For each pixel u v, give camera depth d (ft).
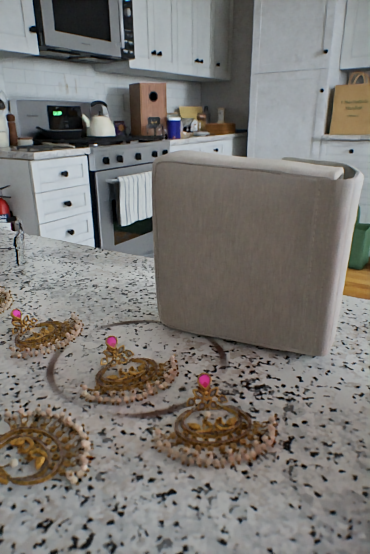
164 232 0.999
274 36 10.762
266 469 0.660
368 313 1.165
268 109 11.352
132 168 8.556
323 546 0.544
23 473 0.661
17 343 1.020
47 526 0.576
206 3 11.742
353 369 0.912
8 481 0.633
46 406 0.811
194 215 0.946
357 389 0.847
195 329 1.049
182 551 0.540
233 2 12.882
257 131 11.680
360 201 10.764
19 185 7.041
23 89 8.661
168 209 0.972
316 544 0.547
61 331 1.072
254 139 11.779
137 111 10.255
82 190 7.755
